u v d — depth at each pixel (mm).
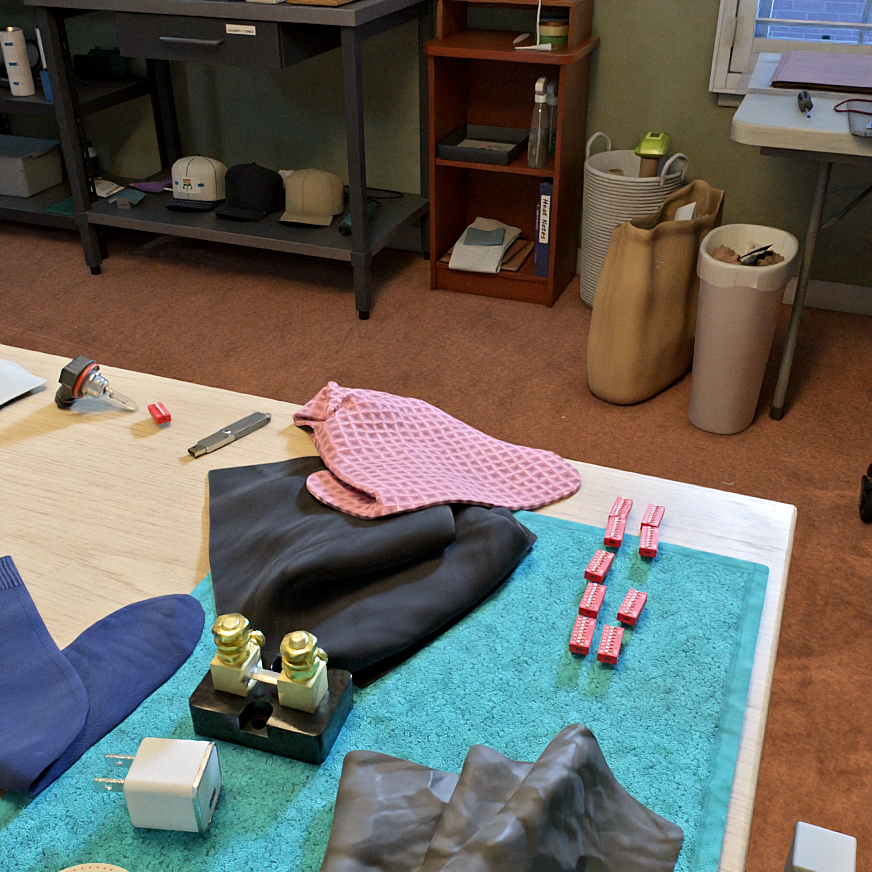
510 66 3039
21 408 738
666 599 546
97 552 591
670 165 2965
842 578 1969
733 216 3040
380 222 3104
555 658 507
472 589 536
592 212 2910
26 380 754
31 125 3869
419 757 455
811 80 2318
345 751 457
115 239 3608
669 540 598
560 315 3031
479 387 2645
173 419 723
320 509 606
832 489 2232
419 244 3476
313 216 3073
